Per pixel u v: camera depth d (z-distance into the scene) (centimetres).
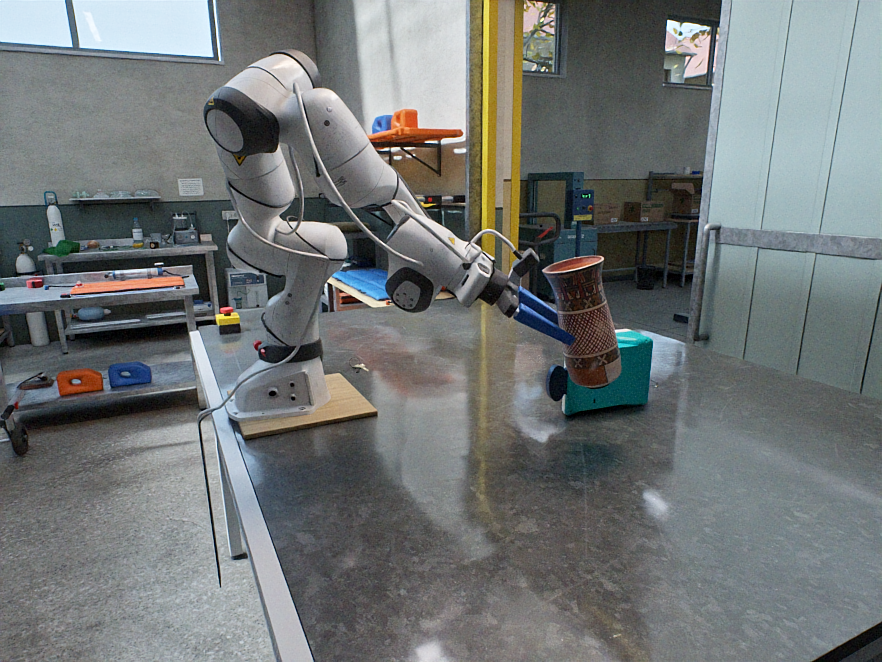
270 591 68.8
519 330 186.6
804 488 89.2
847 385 144.6
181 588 202.6
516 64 295.6
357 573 71.4
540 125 696.0
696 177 823.6
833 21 137.5
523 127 686.8
